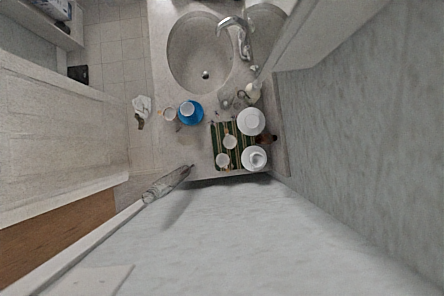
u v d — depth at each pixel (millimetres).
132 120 1342
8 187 541
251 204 316
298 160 322
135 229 267
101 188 1012
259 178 516
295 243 185
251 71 481
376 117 148
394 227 140
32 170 627
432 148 107
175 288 142
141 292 141
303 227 215
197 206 341
